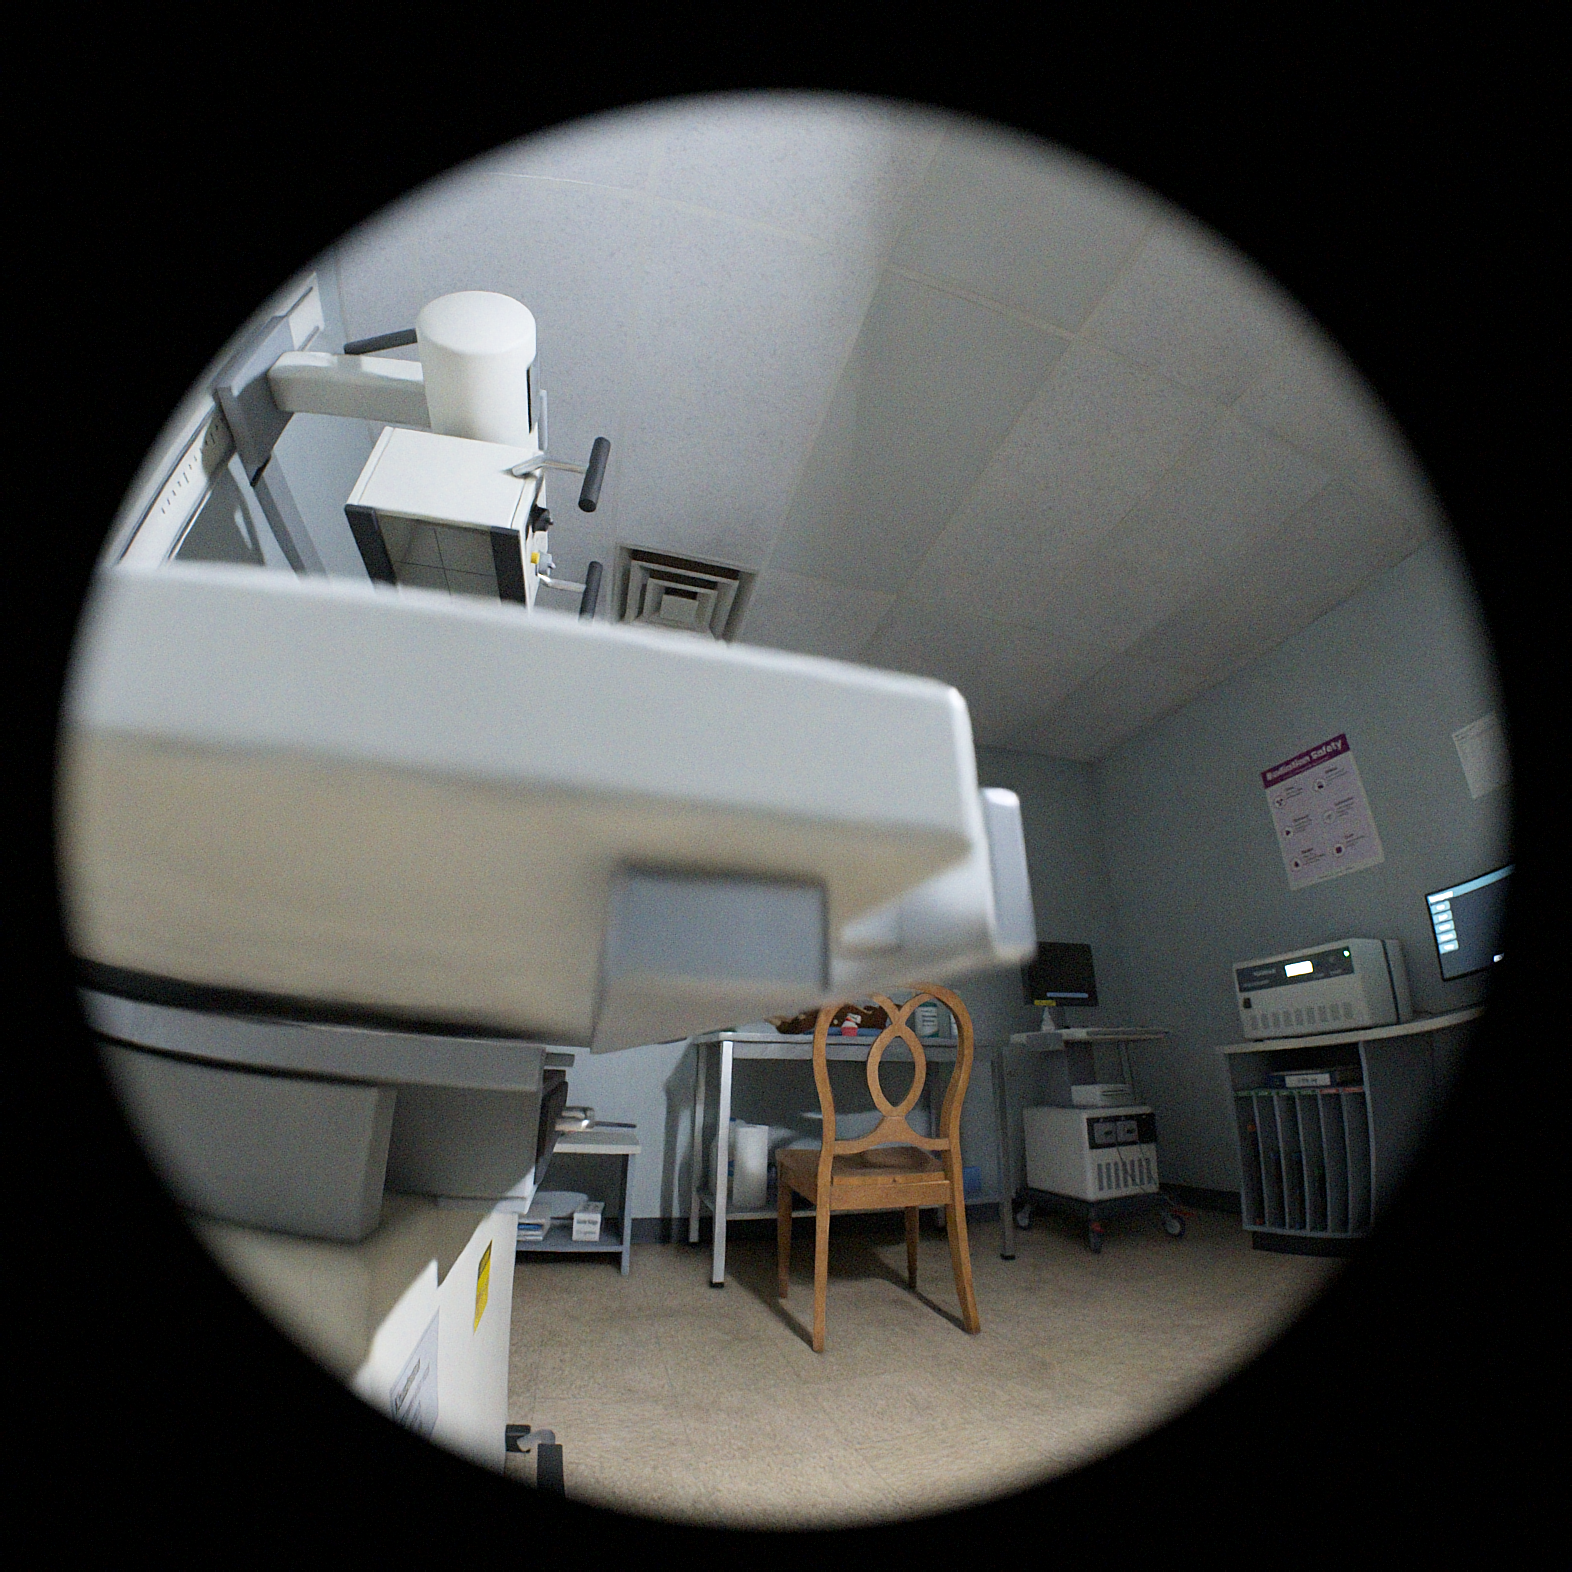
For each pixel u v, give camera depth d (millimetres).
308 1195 272
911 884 75
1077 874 3795
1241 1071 2317
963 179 1273
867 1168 1900
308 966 178
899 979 114
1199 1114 2977
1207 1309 1567
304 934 123
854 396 1862
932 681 3312
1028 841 3780
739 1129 2316
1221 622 2768
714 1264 2004
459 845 65
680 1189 2598
